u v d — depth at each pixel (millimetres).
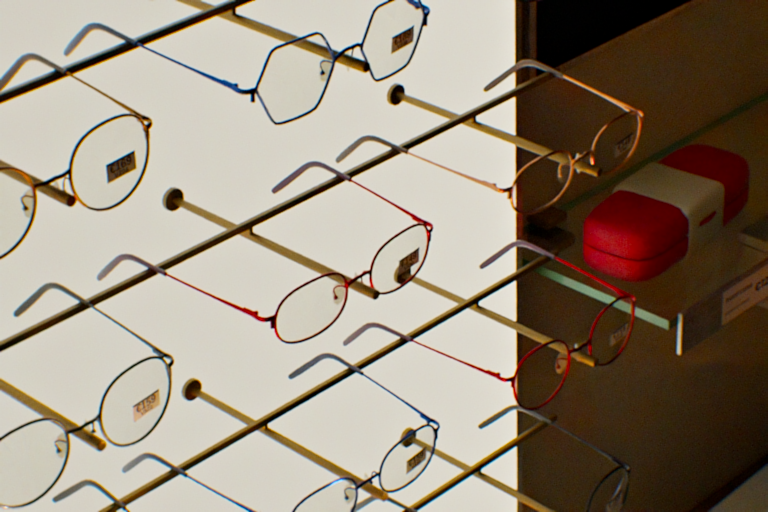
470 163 1419
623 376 1753
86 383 1221
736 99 1738
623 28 1515
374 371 1418
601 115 1603
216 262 1268
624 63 1602
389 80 1329
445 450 1510
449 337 1468
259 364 1328
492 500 1577
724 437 1917
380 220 1369
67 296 1187
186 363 1278
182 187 1225
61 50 1124
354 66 1050
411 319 1429
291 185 1294
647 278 1483
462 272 1453
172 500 1311
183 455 1304
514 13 1400
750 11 1708
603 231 1480
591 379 1718
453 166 1406
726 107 1730
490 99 1412
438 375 1473
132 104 1175
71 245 1176
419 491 1503
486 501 1571
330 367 1382
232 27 1212
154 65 1177
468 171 1420
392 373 1433
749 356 1900
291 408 1253
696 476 1903
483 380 1516
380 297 1396
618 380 1749
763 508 1698
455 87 1380
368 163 1230
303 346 1354
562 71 1477
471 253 1454
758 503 1704
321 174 1311
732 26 1696
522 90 1315
